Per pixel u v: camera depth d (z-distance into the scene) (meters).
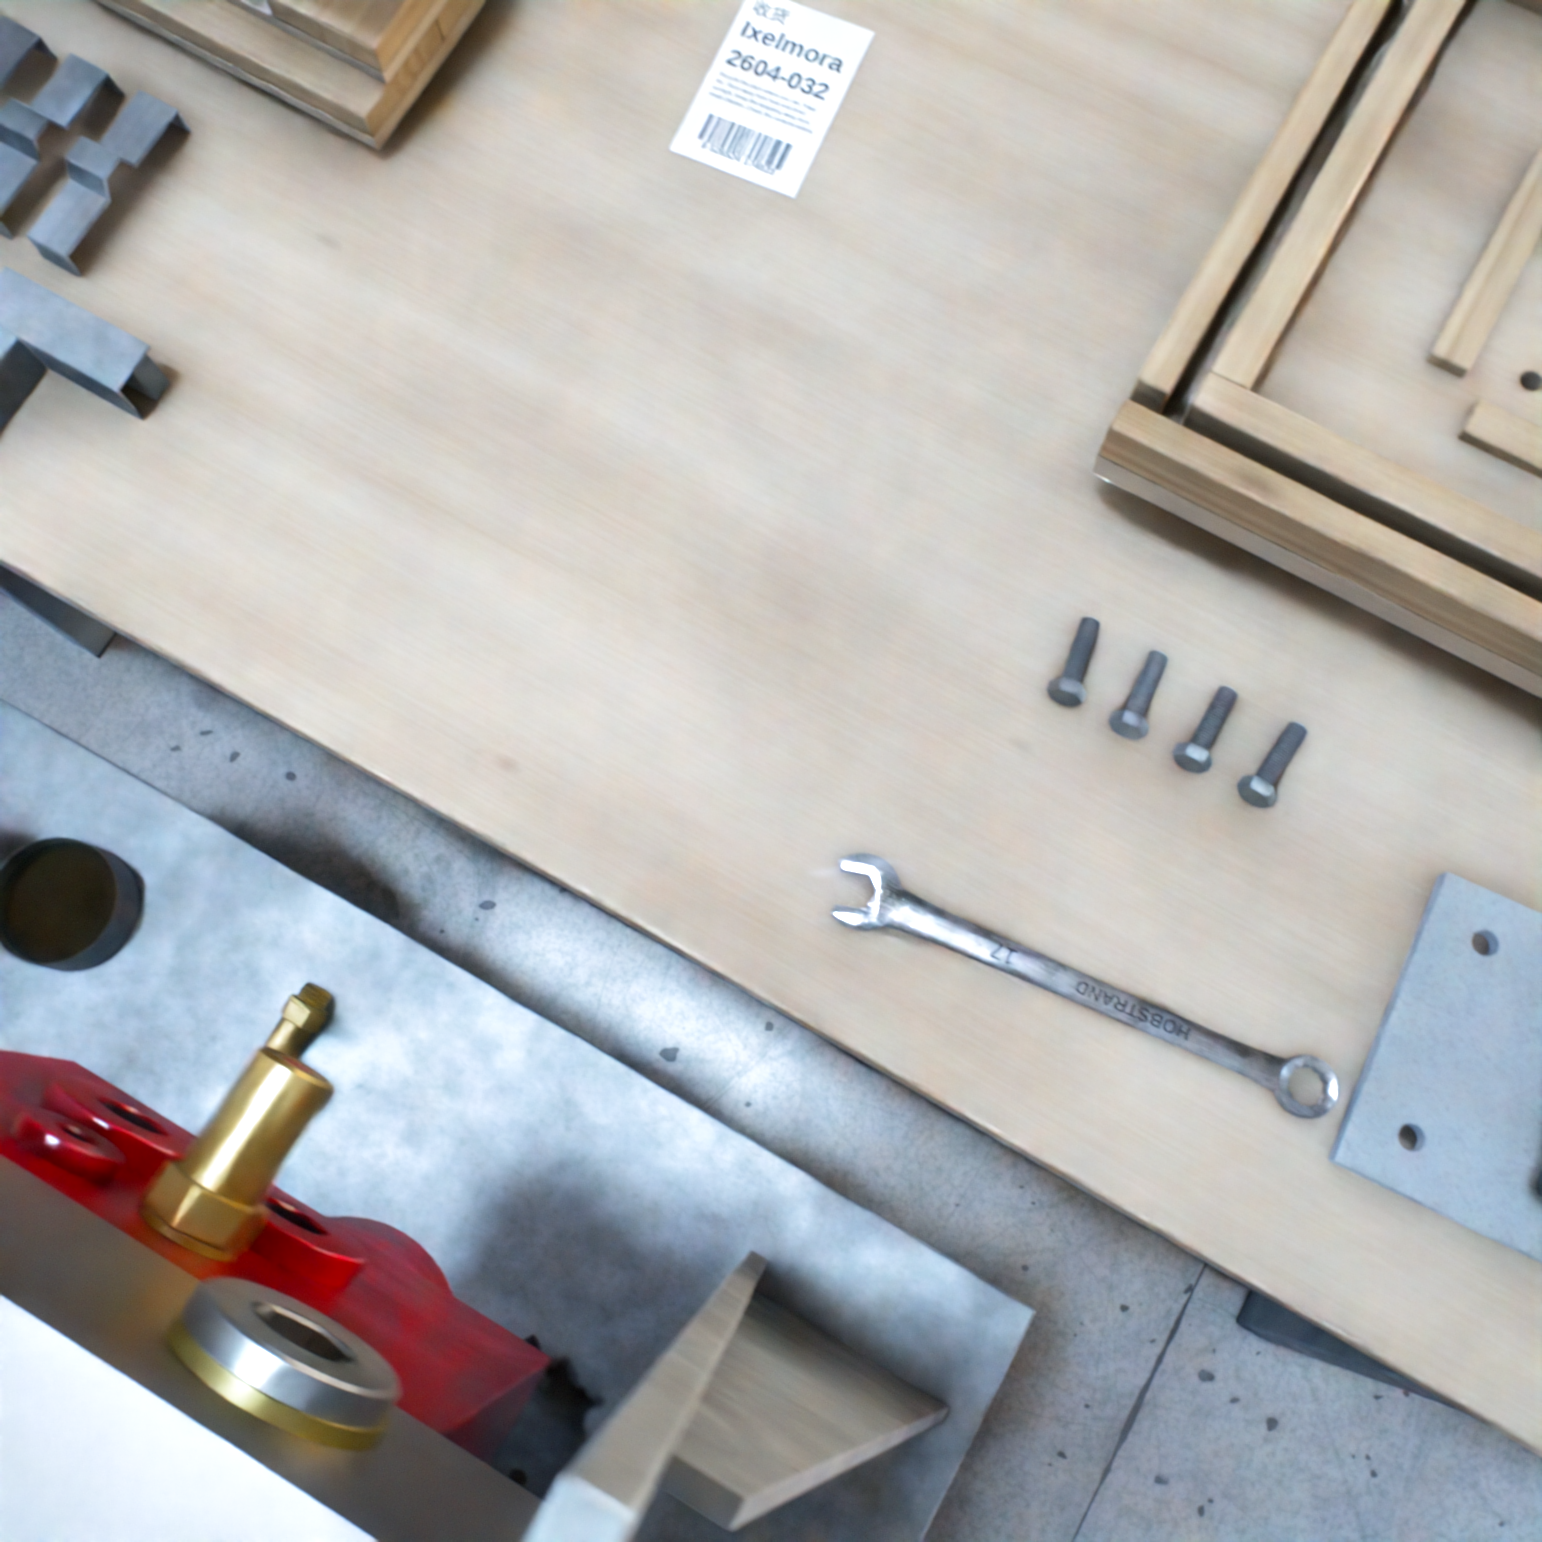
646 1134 0.847
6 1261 0.258
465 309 0.829
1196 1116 0.720
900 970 0.738
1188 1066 0.725
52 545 0.797
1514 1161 0.703
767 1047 1.570
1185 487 0.724
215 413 0.815
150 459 0.809
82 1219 0.305
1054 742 0.765
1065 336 0.821
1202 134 0.850
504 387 0.817
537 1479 0.805
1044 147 0.849
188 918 0.880
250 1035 0.863
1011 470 0.802
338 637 0.783
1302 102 0.752
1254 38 0.865
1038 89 0.858
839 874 0.750
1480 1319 0.696
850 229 0.838
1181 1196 0.711
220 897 0.883
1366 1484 1.463
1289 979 0.735
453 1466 0.287
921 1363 0.816
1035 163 0.847
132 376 0.795
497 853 1.624
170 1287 0.294
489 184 0.848
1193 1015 0.731
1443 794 0.756
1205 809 0.756
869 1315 0.823
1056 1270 1.513
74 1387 0.239
